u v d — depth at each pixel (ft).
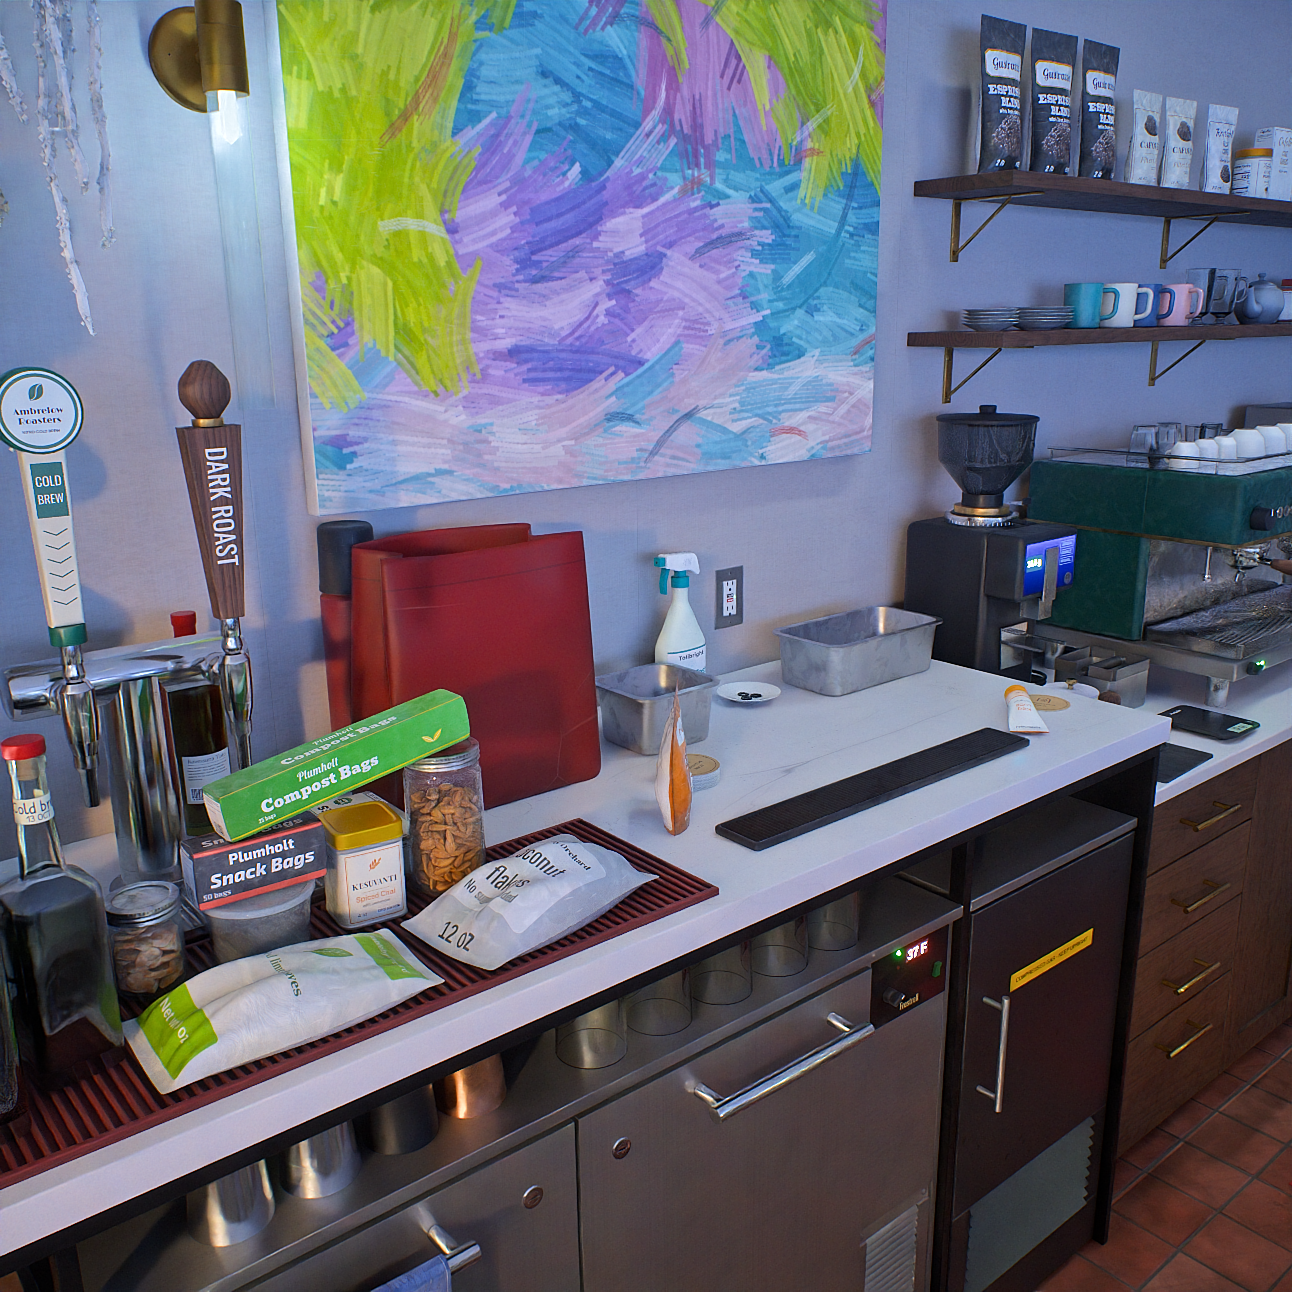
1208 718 7.984
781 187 6.917
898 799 5.588
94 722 4.178
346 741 4.270
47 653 5.023
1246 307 10.125
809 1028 5.255
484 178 5.709
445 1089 4.339
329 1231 3.836
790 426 7.350
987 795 5.623
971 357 8.581
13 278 4.671
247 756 4.587
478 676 5.331
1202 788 7.576
